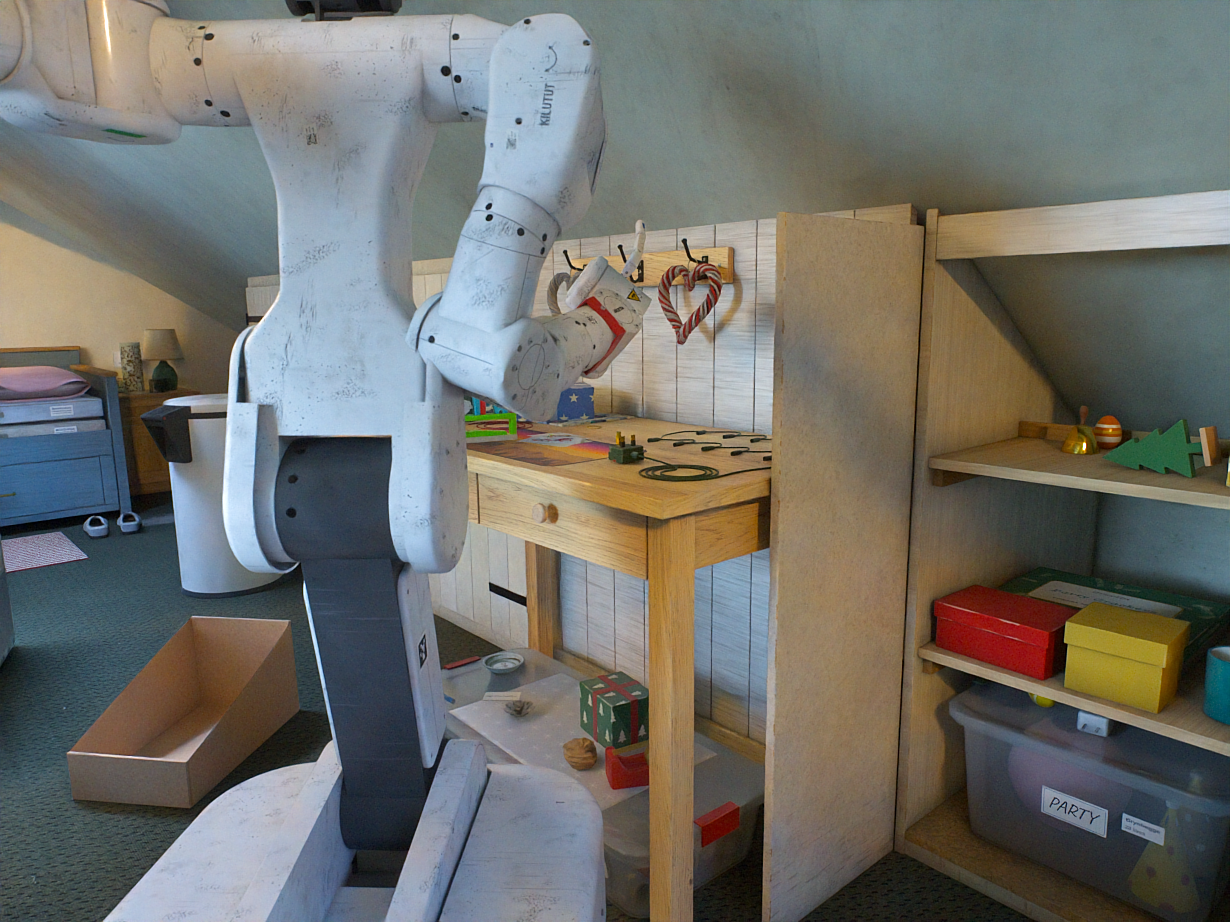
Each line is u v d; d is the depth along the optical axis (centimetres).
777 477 122.9
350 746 100.5
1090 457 143.4
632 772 152.2
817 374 125.3
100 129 83.9
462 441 96.0
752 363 168.8
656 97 141.1
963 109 116.1
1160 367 154.3
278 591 310.6
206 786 180.0
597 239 198.8
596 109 86.1
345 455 87.9
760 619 175.6
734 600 180.5
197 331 516.8
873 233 130.1
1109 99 104.9
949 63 109.8
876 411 136.8
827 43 115.0
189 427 293.2
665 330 185.8
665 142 152.0
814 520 129.5
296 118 85.5
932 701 157.6
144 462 473.2
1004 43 103.5
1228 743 117.3
